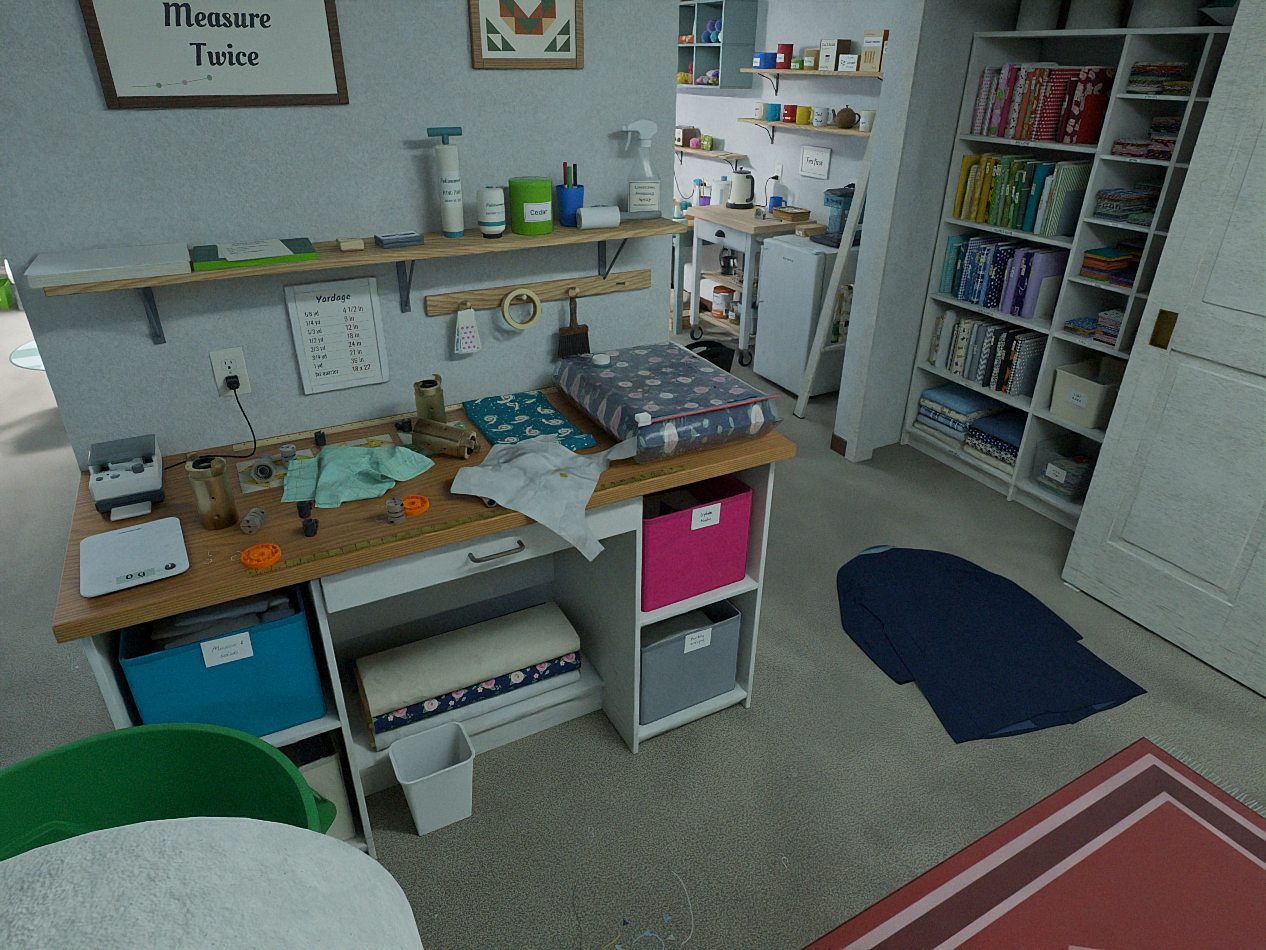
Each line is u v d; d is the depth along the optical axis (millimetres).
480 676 2129
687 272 6281
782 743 2276
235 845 243
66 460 3823
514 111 1932
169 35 1556
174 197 1681
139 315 1740
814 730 2321
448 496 1716
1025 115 3110
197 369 1839
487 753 2237
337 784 1833
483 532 1636
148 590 1411
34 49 1484
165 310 1759
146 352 1776
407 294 1943
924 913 1822
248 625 1692
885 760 2224
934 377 3931
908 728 2330
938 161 3414
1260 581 2379
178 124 1633
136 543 1512
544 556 2493
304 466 1827
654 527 1957
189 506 1672
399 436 1983
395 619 2332
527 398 2158
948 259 3609
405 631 2407
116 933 206
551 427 2023
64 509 3415
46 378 4779
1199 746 2276
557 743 2271
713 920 1809
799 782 2155
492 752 2241
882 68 4010
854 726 2336
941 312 3762
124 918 210
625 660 2140
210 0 1563
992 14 3226
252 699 1639
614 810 2071
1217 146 2244
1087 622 2773
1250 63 2136
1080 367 3299
